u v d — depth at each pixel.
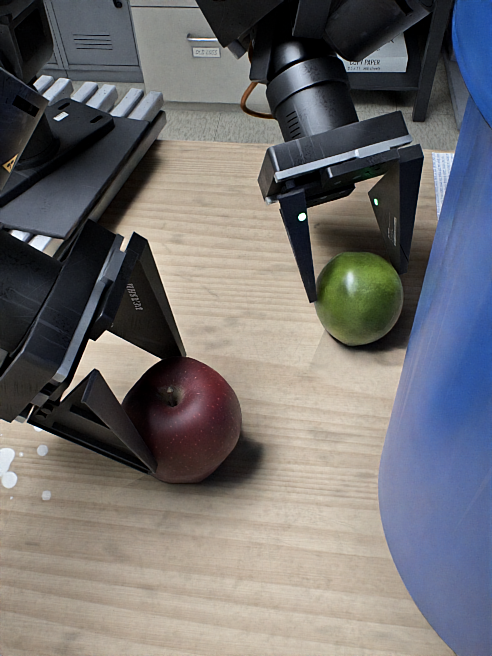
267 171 0.422
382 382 0.467
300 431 0.442
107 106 0.678
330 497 0.409
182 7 1.793
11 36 0.458
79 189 0.557
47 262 0.307
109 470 0.426
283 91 0.416
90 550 0.391
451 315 0.215
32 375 0.280
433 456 0.260
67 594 0.374
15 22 0.459
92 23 2.045
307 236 0.422
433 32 1.766
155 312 0.372
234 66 1.915
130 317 0.379
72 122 0.611
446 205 0.222
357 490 0.411
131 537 0.395
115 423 0.305
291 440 0.437
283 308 0.518
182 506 0.408
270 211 0.600
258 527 0.397
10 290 0.289
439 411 0.243
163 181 0.636
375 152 0.401
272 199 0.455
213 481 0.419
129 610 0.367
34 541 0.396
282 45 0.414
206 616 0.363
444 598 0.309
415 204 0.432
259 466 0.425
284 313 0.515
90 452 0.436
